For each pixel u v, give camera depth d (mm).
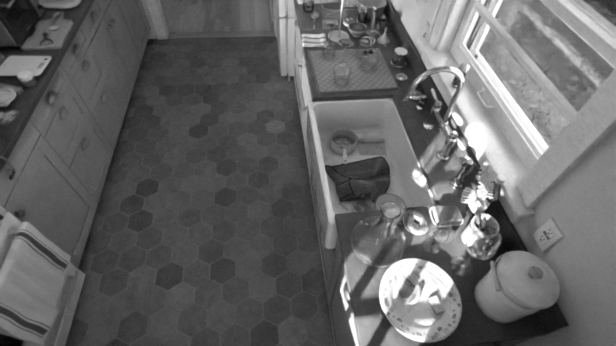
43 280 1548
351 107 1878
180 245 2216
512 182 1237
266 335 1914
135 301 1987
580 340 1020
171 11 4020
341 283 1490
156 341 1864
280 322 1960
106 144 2428
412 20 2007
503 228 1298
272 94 3200
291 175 2620
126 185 2479
